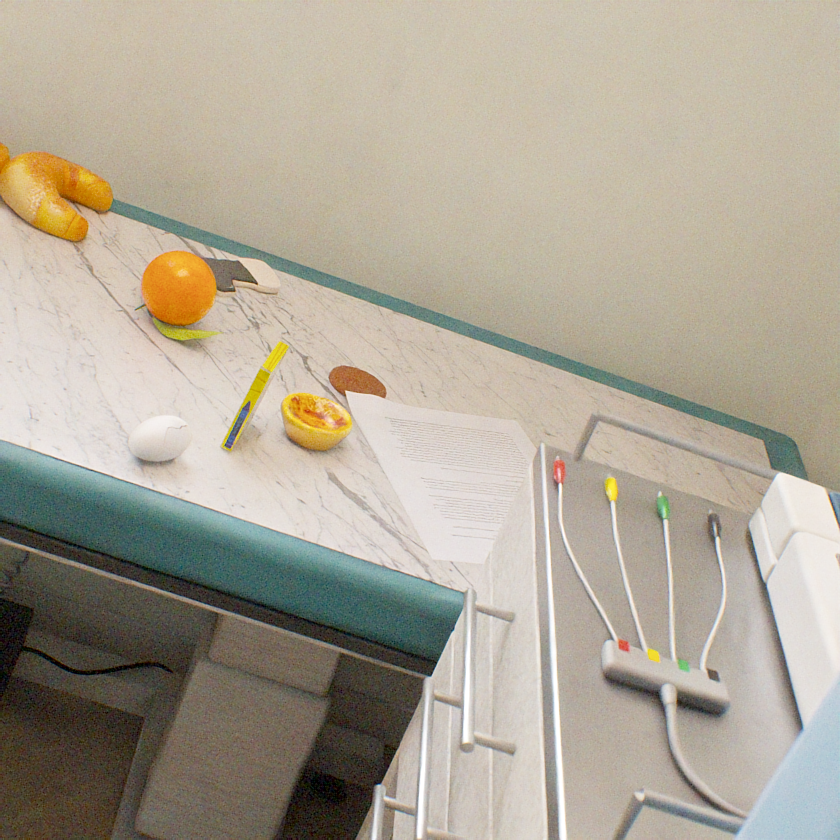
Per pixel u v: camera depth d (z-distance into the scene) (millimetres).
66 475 1509
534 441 1878
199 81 2049
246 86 2049
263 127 2072
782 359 2184
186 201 2121
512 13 1994
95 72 2050
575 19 1994
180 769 1977
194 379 1727
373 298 2057
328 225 2127
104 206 1984
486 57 2020
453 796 1291
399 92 2044
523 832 1070
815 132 2044
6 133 2090
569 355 2195
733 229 2105
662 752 1099
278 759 1963
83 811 2160
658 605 1258
